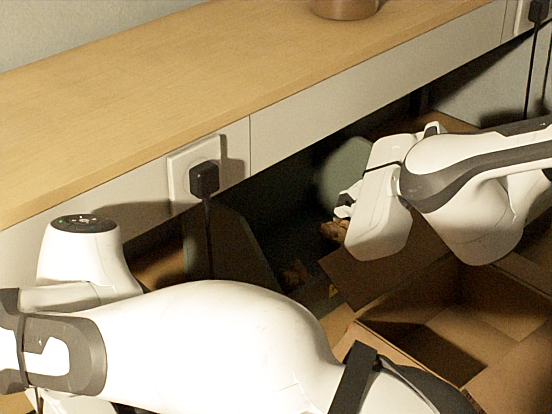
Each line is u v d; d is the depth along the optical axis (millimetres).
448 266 1401
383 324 1335
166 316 649
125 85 1187
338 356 1250
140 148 1052
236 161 1192
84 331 692
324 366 599
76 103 1143
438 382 599
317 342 600
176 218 1623
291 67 1237
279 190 1605
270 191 1586
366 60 1317
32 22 1240
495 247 1064
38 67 1230
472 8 1469
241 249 1368
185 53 1272
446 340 1396
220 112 1127
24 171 1007
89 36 1320
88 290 871
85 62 1244
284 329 587
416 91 1974
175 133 1083
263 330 582
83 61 1247
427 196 1016
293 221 1661
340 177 1611
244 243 1356
